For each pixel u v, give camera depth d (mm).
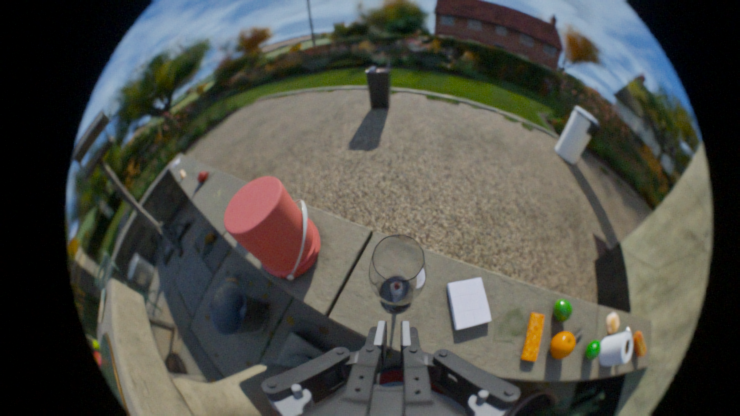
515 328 317
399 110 1986
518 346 291
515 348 289
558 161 1483
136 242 711
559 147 1524
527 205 1104
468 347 309
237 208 282
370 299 382
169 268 918
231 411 138
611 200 1155
